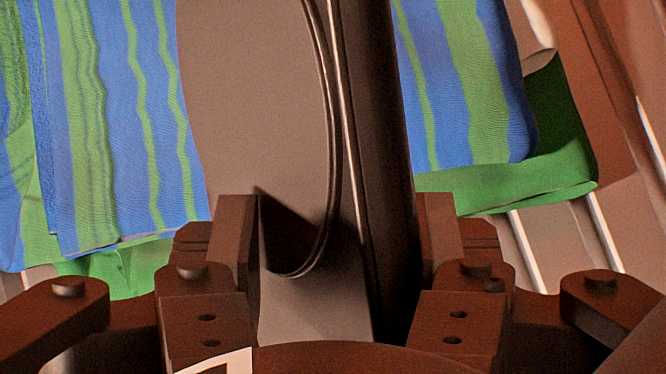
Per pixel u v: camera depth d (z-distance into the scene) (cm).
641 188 71.4
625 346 11.7
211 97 34.0
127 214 67.4
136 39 71.0
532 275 70.4
